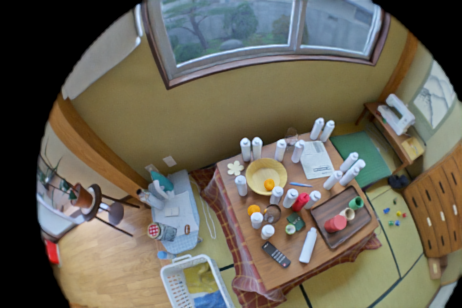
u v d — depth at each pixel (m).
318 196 0.739
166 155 1.110
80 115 0.445
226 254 1.168
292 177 0.976
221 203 1.219
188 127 0.983
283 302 1.004
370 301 0.981
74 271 0.914
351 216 0.823
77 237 1.104
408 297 0.924
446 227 0.750
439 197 0.840
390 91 1.253
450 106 0.513
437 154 0.965
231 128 1.166
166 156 1.119
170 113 0.822
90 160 0.621
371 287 1.033
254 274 0.808
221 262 1.144
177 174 1.189
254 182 0.956
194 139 1.105
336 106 1.356
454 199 0.640
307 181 0.968
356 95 1.274
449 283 0.625
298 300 1.034
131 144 0.853
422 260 1.063
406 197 1.264
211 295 1.034
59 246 0.976
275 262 0.794
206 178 1.376
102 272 1.009
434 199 0.898
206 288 1.032
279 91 1.001
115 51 0.286
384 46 0.691
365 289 1.031
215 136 1.173
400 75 0.992
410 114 1.018
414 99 0.991
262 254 0.810
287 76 0.898
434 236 0.917
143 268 1.085
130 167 1.003
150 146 0.958
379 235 1.208
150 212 1.274
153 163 1.111
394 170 1.472
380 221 1.257
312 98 1.164
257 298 1.020
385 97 1.369
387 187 1.390
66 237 1.068
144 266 1.093
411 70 0.808
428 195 0.968
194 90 0.763
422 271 1.012
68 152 0.532
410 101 1.057
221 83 0.794
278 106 1.134
